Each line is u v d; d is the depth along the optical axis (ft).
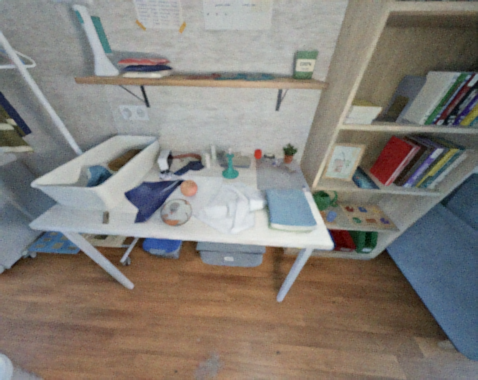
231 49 2.518
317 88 2.099
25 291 3.816
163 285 3.952
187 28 2.399
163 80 2.159
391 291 3.909
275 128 3.252
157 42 2.524
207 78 2.276
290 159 3.255
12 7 2.382
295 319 3.465
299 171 3.117
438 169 2.720
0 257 3.969
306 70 2.345
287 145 3.328
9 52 1.990
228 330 3.312
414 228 3.570
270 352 3.070
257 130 3.302
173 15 2.318
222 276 4.132
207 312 3.542
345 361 2.990
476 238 2.731
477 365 2.971
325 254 4.401
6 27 2.532
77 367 2.893
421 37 2.270
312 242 1.916
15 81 3.022
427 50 2.350
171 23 2.373
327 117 2.523
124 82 2.206
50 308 3.564
